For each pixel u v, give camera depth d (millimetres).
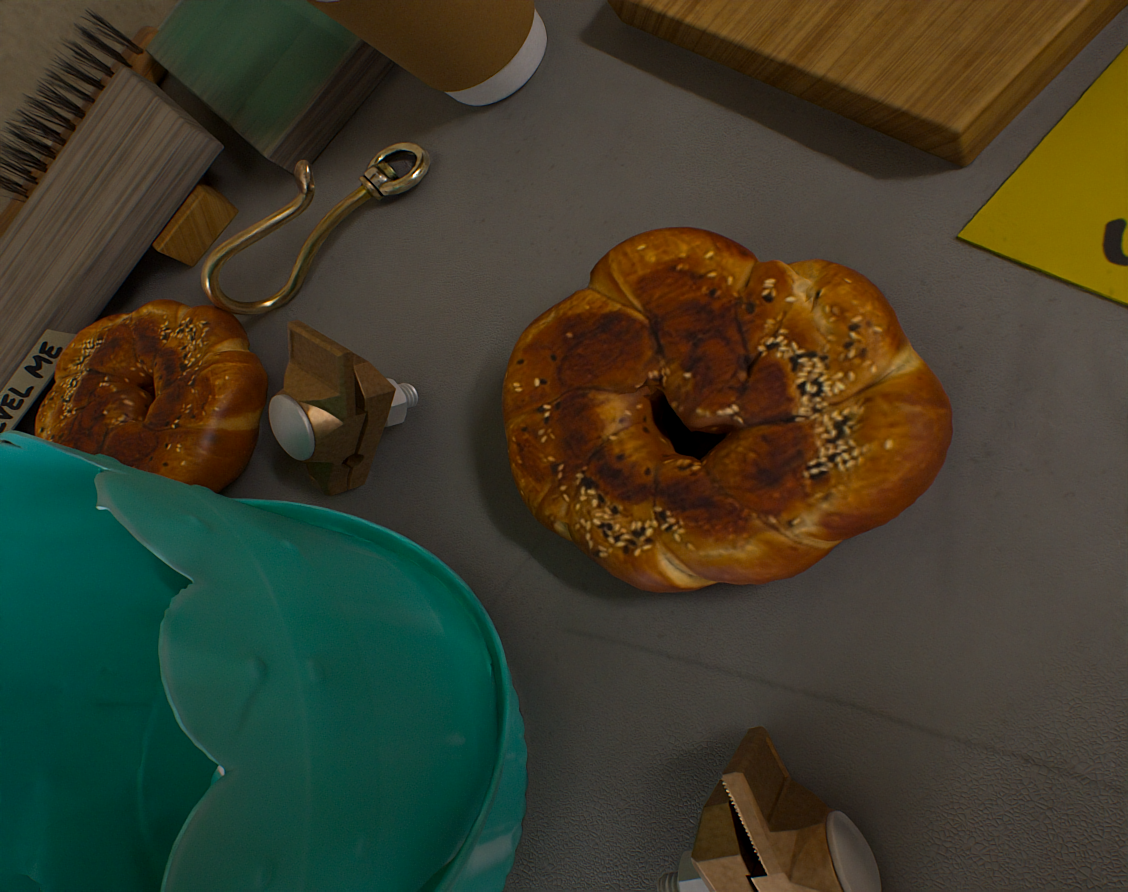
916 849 197
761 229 255
